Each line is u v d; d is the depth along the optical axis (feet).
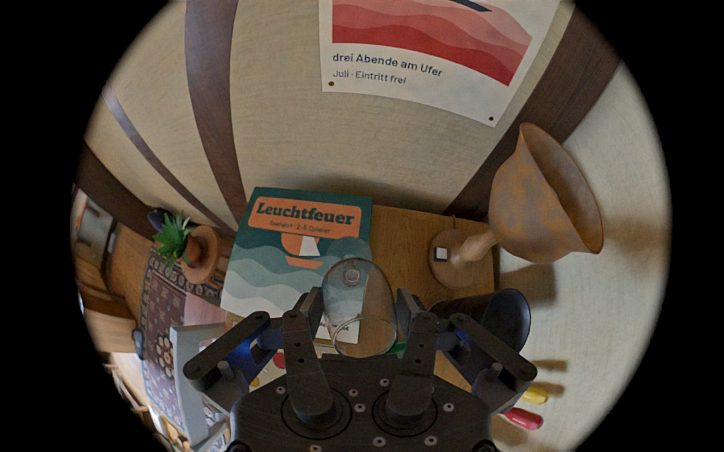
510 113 0.690
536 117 0.631
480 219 1.761
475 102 0.707
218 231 3.557
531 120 0.663
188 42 0.264
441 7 0.317
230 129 0.969
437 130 0.938
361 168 1.339
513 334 0.630
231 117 0.876
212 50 0.399
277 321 0.274
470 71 0.563
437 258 1.259
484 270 1.335
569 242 0.337
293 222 1.186
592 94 0.274
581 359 0.322
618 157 0.258
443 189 1.433
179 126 0.816
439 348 0.270
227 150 1.168
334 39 0.512
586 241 0.383
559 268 0.727
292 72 0.661
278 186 1.648
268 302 0.958
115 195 1.326
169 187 1.751
